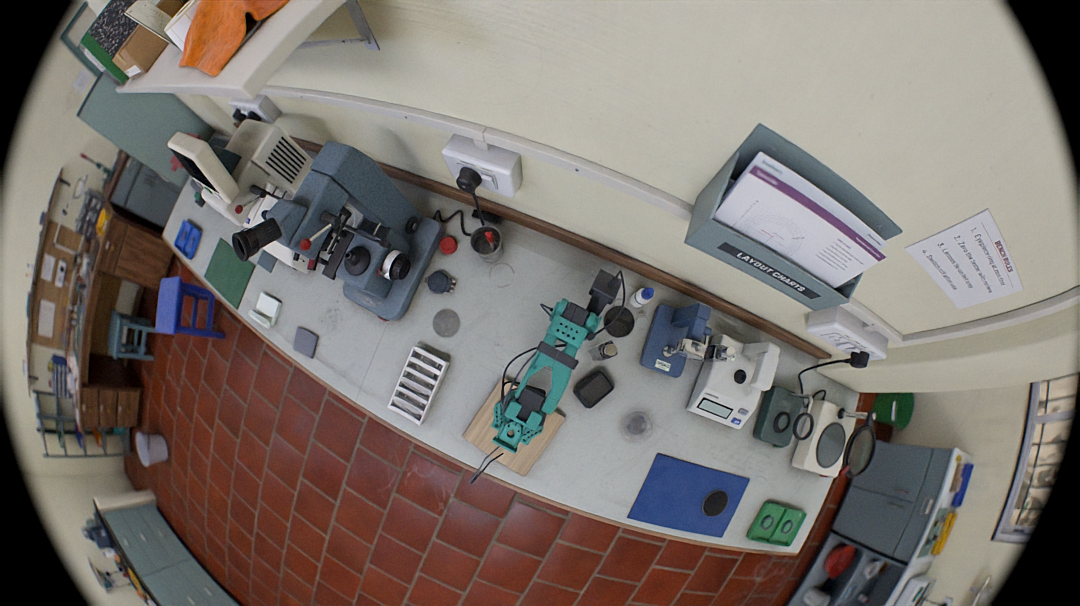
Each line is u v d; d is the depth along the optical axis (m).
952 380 0.311
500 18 0.269
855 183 0.242
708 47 0.214
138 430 1.342
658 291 0.755
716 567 1.256
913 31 0.075
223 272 0.776
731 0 0.161
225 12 0.150
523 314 0.748
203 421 1.414
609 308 0.748
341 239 0.631
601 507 0.656
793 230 0.308
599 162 0.455
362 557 1.286
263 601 1.126
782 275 0.356
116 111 0.373
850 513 1.111
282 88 0.519
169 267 1.611
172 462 1.321
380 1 0.271
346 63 0.408
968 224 0.146
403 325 0.744
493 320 0.745
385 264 0.641
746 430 0.683
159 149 0.672
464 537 1.333
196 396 1.446
